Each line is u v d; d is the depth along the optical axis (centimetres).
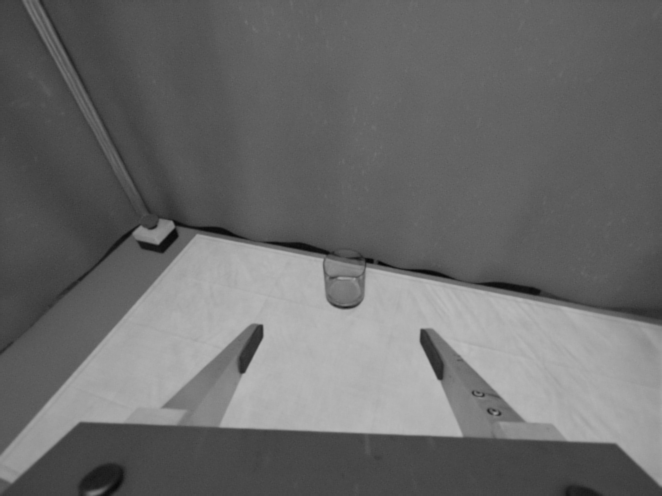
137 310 71.8
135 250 85.8
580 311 66.9
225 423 54.5
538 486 5.7
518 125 50.6
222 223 89.7
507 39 45.0
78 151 74.7
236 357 12.8
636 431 51.1
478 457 6.2
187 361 62.7
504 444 6.6
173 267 80.7
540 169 54.1
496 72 47.9
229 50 56.3
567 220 59.4
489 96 50.1
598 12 40.0
